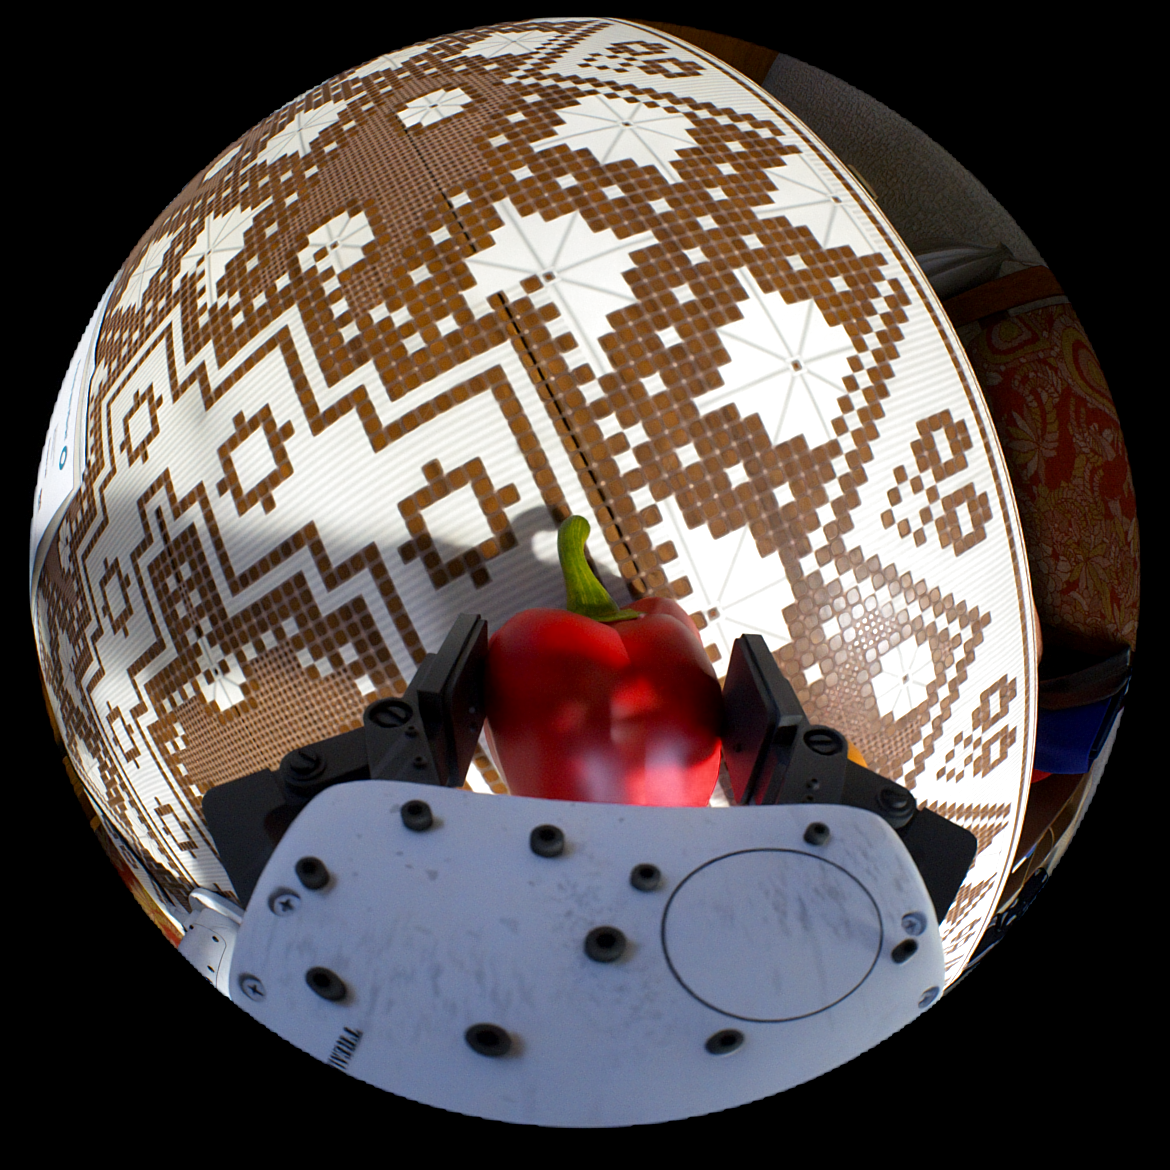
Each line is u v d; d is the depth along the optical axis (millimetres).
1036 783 407
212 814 67
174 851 211
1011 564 183
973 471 178
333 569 186
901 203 487
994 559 184
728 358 178
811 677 193
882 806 80
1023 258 288
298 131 151
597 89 155
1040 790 387
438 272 172
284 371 175
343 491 182
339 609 189
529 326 176
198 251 162
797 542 187
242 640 190
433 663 110
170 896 222
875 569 188
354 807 63
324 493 182
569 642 121
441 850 58
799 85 408
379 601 188
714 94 153
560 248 170
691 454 182
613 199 167
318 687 192
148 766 201
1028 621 188
